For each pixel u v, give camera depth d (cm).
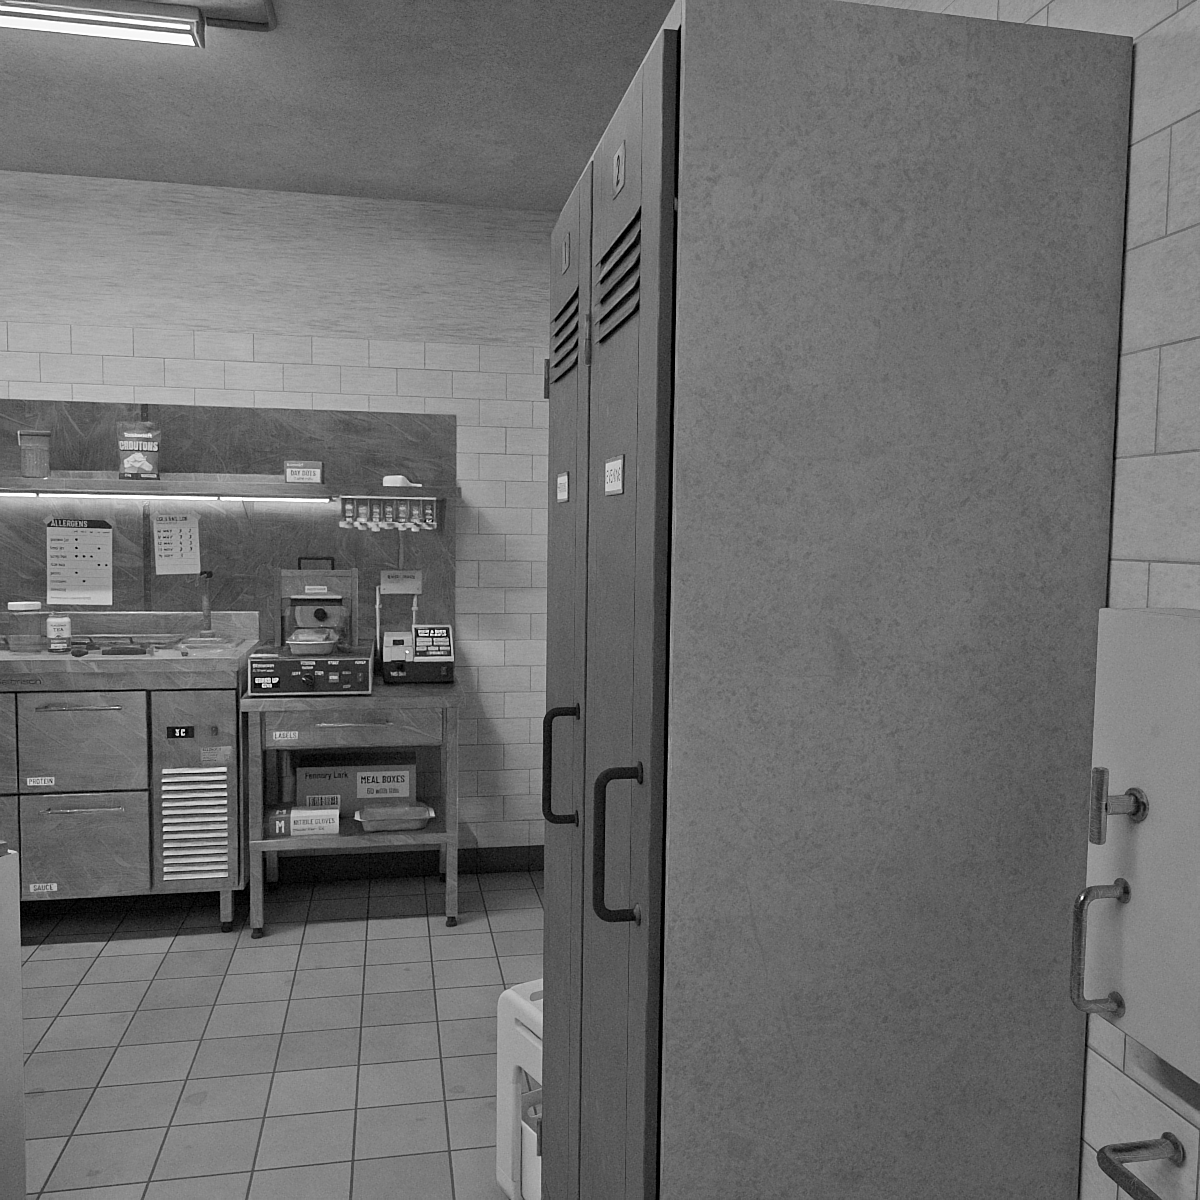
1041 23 115.9
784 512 97.1
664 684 97.5
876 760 100.7
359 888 385.6
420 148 328.3
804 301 96.0
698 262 93.8
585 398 130.1
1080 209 100.8
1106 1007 89.7
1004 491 101.4
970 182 98.4
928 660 101.1
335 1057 262.7
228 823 333.8
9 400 359.2
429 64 268.6
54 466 363.5
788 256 95.4
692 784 97.2
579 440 134.2
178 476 370.6
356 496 352.2
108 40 257.8
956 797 102.7
